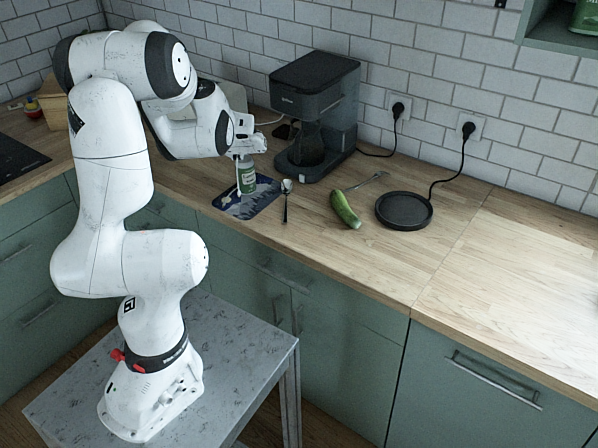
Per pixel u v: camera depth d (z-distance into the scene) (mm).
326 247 1358
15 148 1787
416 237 1383
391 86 1593
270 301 1625
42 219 1755
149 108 991
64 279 773
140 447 920
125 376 931
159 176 1641
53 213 1783
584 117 1301
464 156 1575
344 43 1611
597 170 1357
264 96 1964
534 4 973
